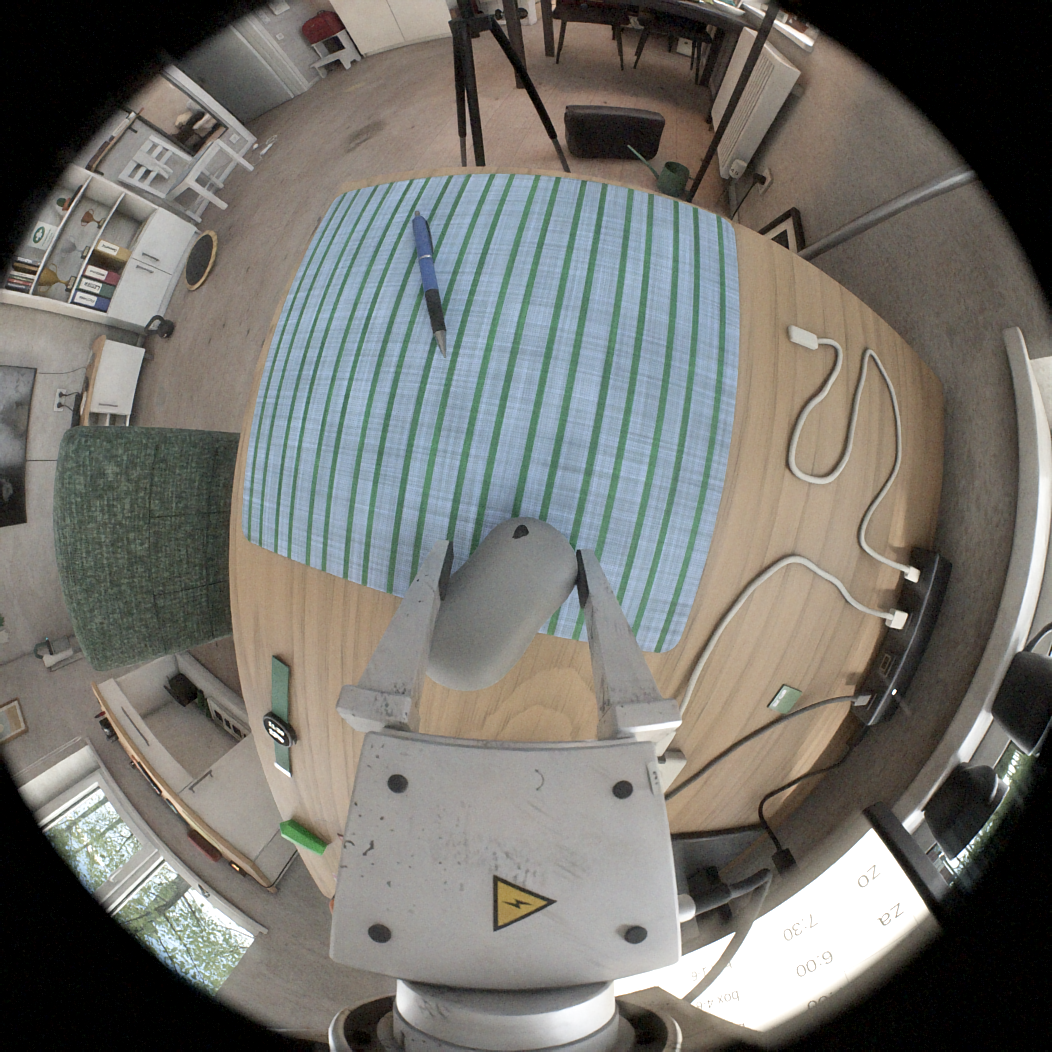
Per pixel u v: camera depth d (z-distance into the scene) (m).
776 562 0.180
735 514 0.183
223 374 1.012
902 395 0.149
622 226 0.167
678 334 0.173
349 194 0.180
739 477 0.180
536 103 0.344
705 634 0.192
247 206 0.915
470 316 0.185
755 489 0.179
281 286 0.945
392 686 0.103
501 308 0.183
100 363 0.659
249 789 0.715
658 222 0.163
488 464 0.193
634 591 0.192
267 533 0.216
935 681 0.112
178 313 1.027
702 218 0.157
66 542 0.145
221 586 0.467
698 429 0.179
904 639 0.145
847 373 0.158
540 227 0.173
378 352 0.193
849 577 0.175
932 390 0.138
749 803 0.203
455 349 0.188
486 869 0.052
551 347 0.182
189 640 0.389
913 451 0.153
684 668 0.196
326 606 0.218
